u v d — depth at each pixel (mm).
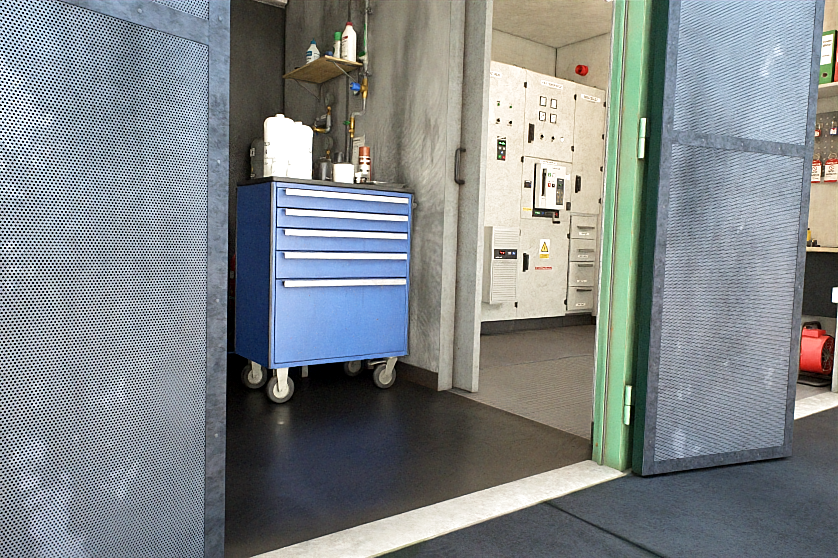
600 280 2184
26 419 855
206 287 1058
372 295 2824
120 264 941
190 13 1003
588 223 5461
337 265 2706
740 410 2026
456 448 2137
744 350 2013
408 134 3120
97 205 909
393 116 3228
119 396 953
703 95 1874
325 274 2674
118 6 913
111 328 937
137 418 978
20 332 842
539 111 4993
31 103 834
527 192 4984
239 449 2061
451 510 1634
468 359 2909
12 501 848
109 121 915
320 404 2646
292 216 2564
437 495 1737
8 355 833
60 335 881
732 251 1963
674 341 1904
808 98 2034
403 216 2853
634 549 1465
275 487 1758
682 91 1844
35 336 857
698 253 1913
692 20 1838
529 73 4901
